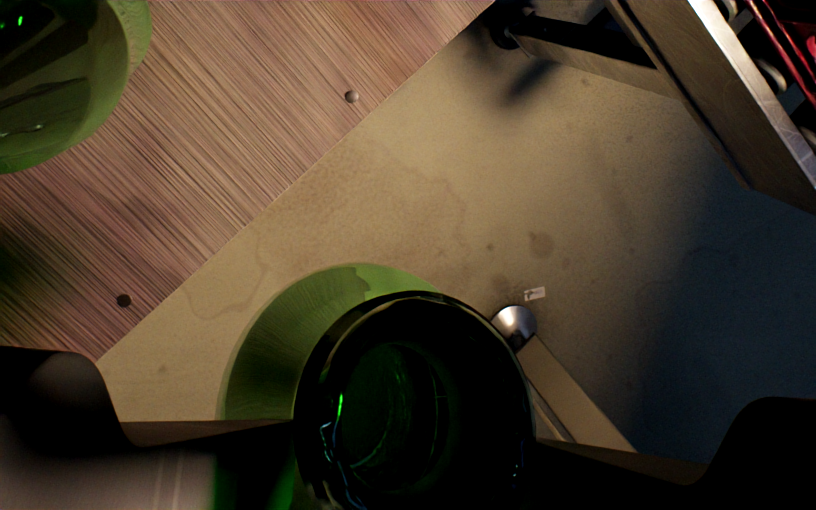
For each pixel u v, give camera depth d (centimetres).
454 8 50.4
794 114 63.9
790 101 141.2
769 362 144.7
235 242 112.0
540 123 125.7
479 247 124.2
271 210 113.2
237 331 113.1
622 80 88.0
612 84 129.3
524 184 125.7
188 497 6.1
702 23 57.0
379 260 119.1
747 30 72.4
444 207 121.7
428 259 121.6
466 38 120.5
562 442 8.6
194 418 112.2
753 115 61.9
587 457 6.9
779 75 58.9
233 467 7.2
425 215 120.8
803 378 147.6
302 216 114.7
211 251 46.8
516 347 122.5
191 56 45.5
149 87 44.9
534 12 113.8
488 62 122.0
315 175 114.8
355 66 48.6
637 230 133.2
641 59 81.3
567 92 126.8
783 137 60.0
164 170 45.6
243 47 46.4
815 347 147.9
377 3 48.7
